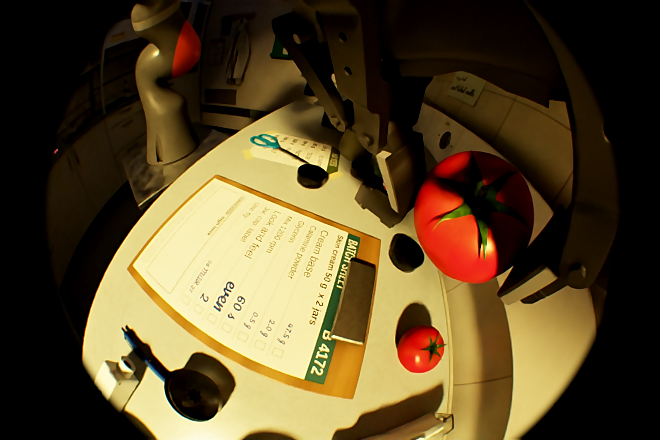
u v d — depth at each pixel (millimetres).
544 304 55
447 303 214
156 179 358
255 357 121
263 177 306
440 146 295
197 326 119
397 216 280
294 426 80
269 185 296
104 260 519
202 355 104
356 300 180
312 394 111
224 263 177
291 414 90
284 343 140
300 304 173
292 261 207
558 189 76
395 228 307
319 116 654
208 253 177
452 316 194
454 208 54
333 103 60
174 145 405
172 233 173
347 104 64
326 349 145
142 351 65
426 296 222
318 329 159
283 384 113
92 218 502
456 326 177
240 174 296
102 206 633
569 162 56
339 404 107
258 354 124
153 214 182
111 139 575
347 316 165
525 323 66
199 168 277
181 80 1236
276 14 1024
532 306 67
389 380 133
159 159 396
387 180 72
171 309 117
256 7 918
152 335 88
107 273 89
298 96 1763
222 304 146
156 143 357
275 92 1739
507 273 109
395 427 86
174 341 99
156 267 136
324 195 316
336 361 139
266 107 1879
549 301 51
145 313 99
